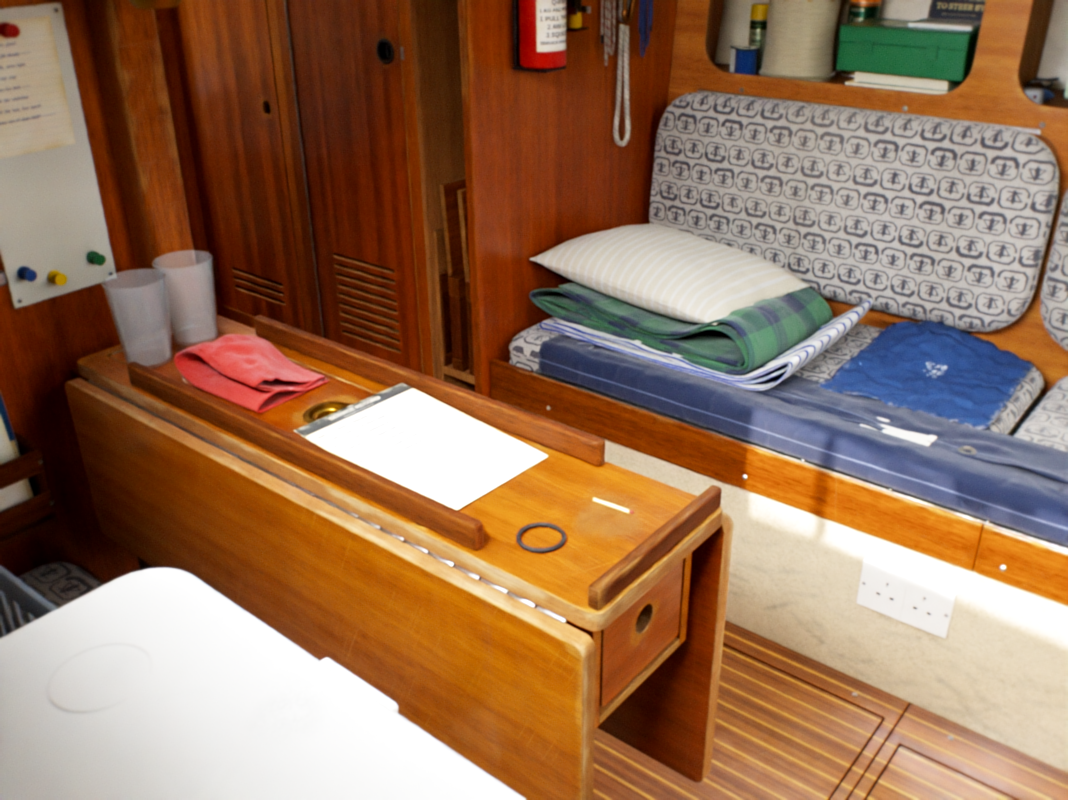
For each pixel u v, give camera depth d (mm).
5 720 583
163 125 1235
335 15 1865
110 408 1154
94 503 1292
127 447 1162
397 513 899
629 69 2074
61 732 574
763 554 1731
